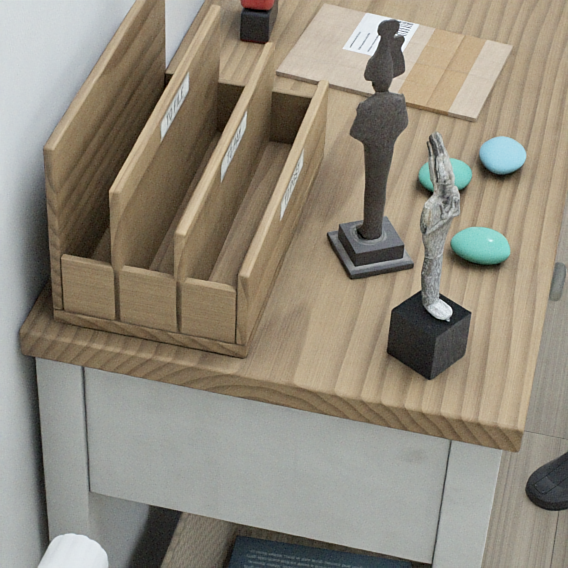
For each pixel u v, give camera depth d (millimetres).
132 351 1121
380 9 1490
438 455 1133
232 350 1116
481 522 1159
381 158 1146
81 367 1160
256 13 1417
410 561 1821
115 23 1242
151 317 1115
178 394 1157
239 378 1110
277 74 1397
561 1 1515
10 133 1055
